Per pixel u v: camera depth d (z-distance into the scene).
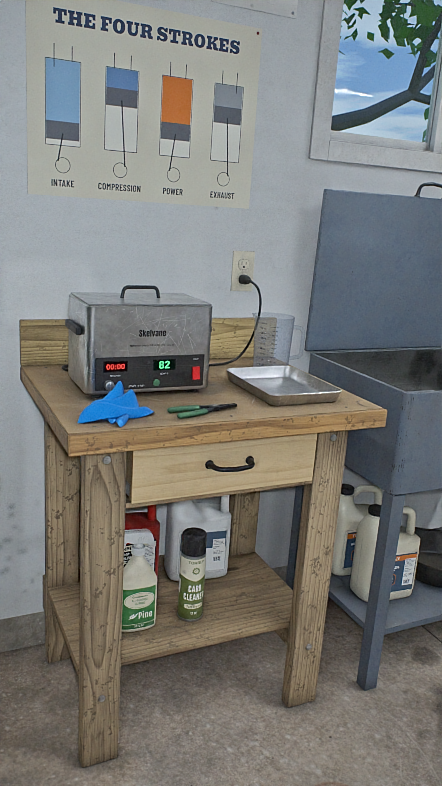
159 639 1.694
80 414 1.361
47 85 1.619
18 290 1.723
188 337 1.566
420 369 2.286
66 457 1.798
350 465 1.920
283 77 1.864
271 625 1.783
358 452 1.883
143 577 1.684
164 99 1.743
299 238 2.024
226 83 1.800
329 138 1.961
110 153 1.723
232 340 2.000
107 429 1.332
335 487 1.693
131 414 1.400
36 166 1.658
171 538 1.927
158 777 1.592
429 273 2.199
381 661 2.061
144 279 1.855
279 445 1.572
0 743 1.658
